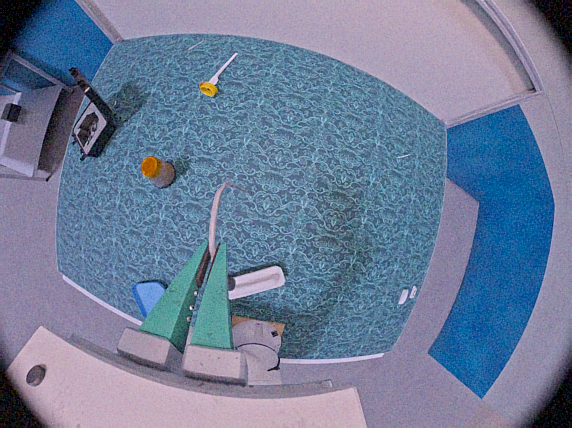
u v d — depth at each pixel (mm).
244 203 573
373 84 616
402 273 675
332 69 588
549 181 522
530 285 779
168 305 60
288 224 595
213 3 345
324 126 595
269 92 562
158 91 499
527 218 984
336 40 482
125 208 509
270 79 559
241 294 503
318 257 615
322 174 602
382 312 674
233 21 444
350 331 656
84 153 402
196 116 533
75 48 455
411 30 310
